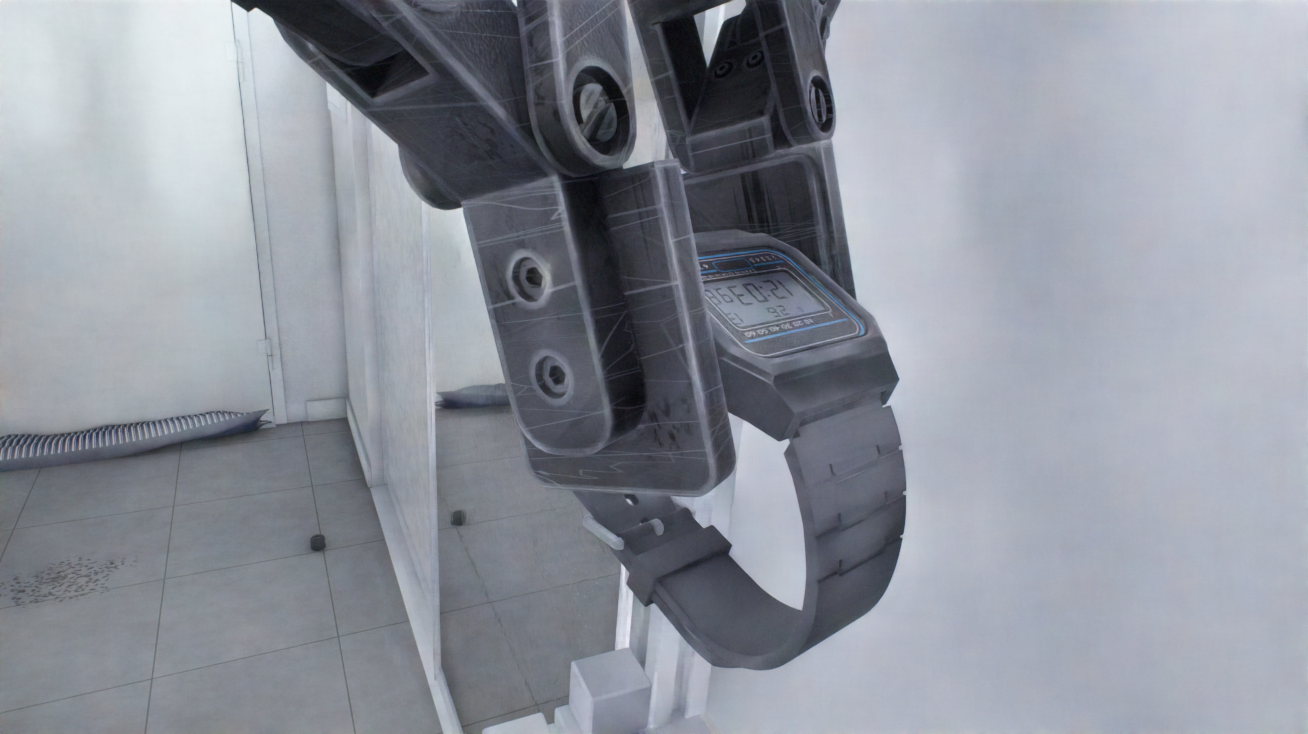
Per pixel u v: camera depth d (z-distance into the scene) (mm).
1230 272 206
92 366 2222
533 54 80
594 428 93
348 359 2476
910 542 321
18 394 2166
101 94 2016
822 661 384
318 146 2281
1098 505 245
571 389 93
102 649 1547
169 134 2111
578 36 81
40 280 2097
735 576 136
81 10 1941
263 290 2345
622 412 93
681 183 91
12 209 2018
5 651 1521
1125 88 226
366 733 1411
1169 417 223
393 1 69
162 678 1491
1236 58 200
